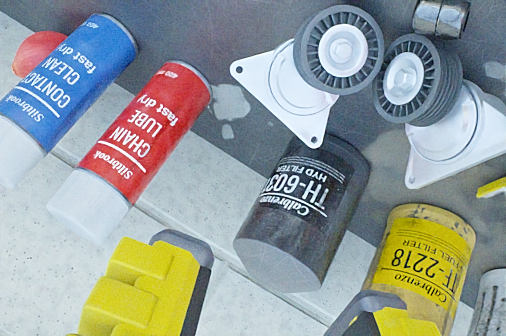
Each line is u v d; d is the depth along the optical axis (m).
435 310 0.367
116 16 0.427
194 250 0.082
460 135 0.254
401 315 0.091
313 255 0.357
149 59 0.462
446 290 0.377
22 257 0.443
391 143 0.381
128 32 0.435
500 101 0.273
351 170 0.400
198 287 0.077
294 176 0.390
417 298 0.369
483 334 0.415
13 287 0.429
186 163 0.540
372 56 0.285
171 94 0.413
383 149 0.393
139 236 0.487
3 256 0.438
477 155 0.250
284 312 0.501
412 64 0.264
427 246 0.395
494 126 0.241
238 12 0.343
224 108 0.469
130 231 0.487
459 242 0.401
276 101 0.309
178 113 0.414
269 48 0.360
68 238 0.464
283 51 0.290
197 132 0.545
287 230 0.359
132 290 0.069
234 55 0.389
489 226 0.405
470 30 0.258
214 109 0.481
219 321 0.476
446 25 0.226
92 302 0.064
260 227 0.366
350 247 0.559
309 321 0.505
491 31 0.251
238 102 0.447
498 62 0.265
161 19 0.397
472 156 0.254
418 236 0.404
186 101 0.421
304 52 0.271
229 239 0.517
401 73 0.265
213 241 0.511
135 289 0.069
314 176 0.386
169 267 0.076
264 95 0.307
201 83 0.435
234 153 0.542
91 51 0.408
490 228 0.407
